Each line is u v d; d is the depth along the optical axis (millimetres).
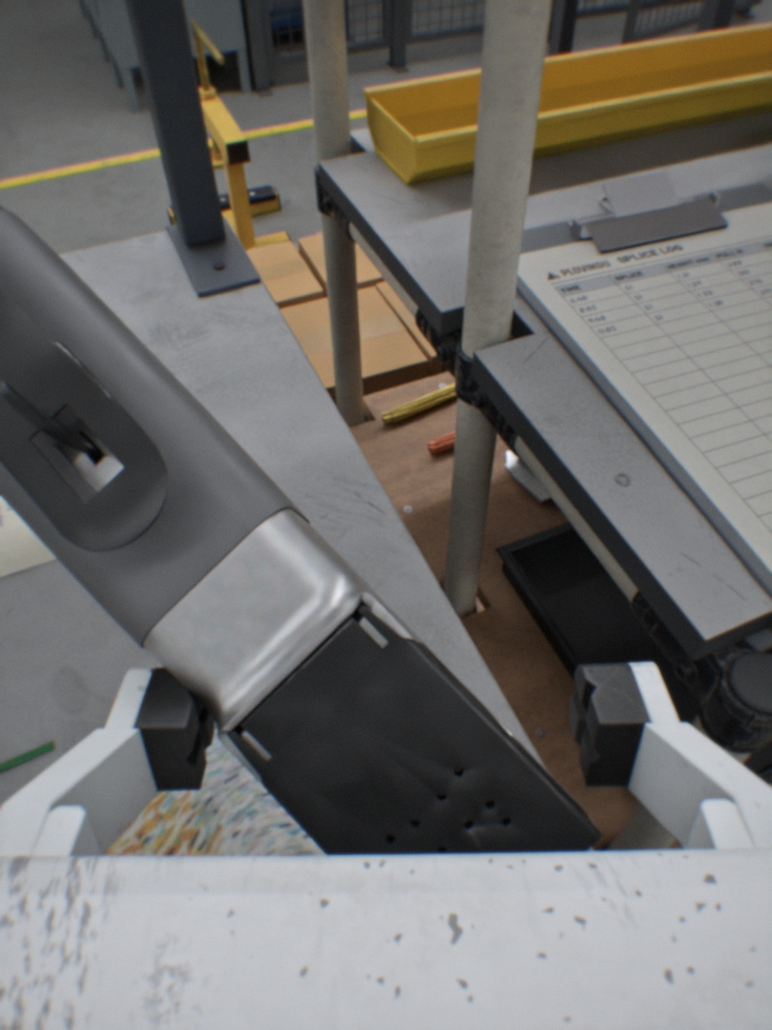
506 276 407
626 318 441
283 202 2307
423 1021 86
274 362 469
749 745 323
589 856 104
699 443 375
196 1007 87
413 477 750
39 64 3079
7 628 348
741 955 92
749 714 306
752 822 116
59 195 2353
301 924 96
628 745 138
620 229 492
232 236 557
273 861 104
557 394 404
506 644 629
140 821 290
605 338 429
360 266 1561
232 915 96
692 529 344
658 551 336
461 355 454
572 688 603
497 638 633
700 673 329
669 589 323
